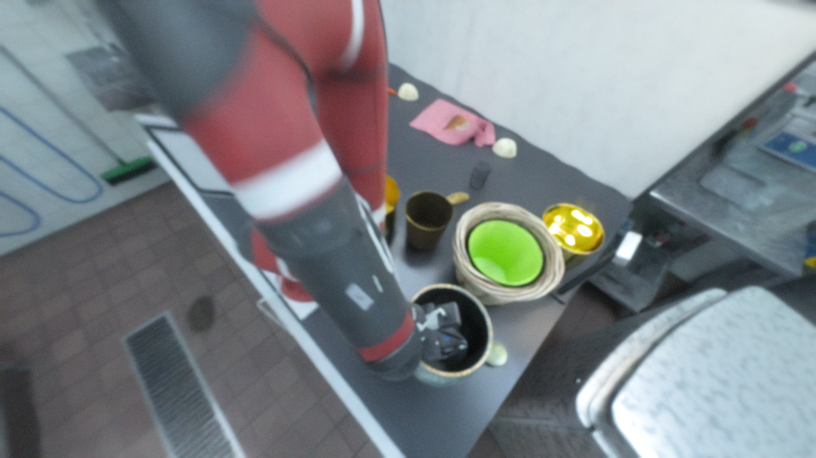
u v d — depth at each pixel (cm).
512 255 87.1
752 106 78.3
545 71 112.2
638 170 109.1
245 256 52.9
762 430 63.7
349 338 30.1
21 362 146.5
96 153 177.0
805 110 91.6
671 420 63.7
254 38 16.8
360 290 26.2
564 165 125.8
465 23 123.8
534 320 85.8
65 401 138.4
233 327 161.7
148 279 174.5
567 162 126.2
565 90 110.7
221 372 148.9
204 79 16.0
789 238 108.5
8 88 138.4
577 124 114.7
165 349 154.1
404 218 104.5
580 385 76.8
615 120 105.1
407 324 33.2
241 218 100.4
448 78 145.9
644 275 172.9
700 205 115.6
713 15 75.6
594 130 111.5
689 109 89.2
